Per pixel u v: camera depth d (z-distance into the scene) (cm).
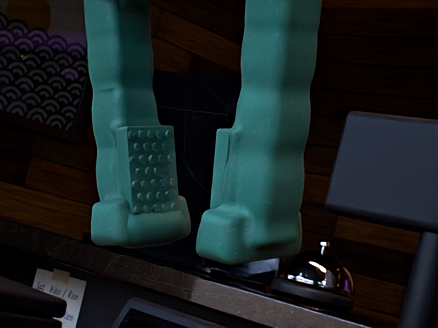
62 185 341.6
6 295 93.7
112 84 36.3
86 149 347.2
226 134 32.3
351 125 70.4
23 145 330.3
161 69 364.7
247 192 31.9
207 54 378.0
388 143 68.0
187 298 101.0
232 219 31.6
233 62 387.1
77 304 129.6
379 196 67.4
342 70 373.5
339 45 377.1
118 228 35.2
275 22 30.9
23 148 330.4
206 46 377.2
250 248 31.9
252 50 31.6
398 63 356.8
